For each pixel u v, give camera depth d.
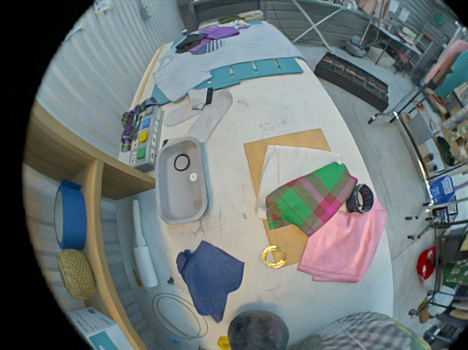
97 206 0.119
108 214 0.271
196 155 0.343
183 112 0.383
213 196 0.320
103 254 0.102
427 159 1.055
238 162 0.344
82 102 0.159
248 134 0.366
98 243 0.100
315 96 0.414
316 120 0.386
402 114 1.278
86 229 0.096
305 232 0.282
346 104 1.357
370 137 1.251
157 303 0.226
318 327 0.232
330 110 0.400
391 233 0.992
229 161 0.344
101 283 0.077
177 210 0.303
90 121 0.211
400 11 0.694
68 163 0.087
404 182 1.131
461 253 0.345
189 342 0.196
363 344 0.104
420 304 0.695
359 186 0.292
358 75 1.356
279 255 0.286
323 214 0.291
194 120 0.377
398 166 1.178
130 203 0.303
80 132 0.175
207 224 0.302
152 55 0.558
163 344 0.173
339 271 0.272
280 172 0.327
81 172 0.121
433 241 0.939
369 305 0.244
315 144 0.360
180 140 0.314
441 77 0.412
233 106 0.392
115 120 0.339
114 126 0.337
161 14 0.474
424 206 1.062
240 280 0.265
